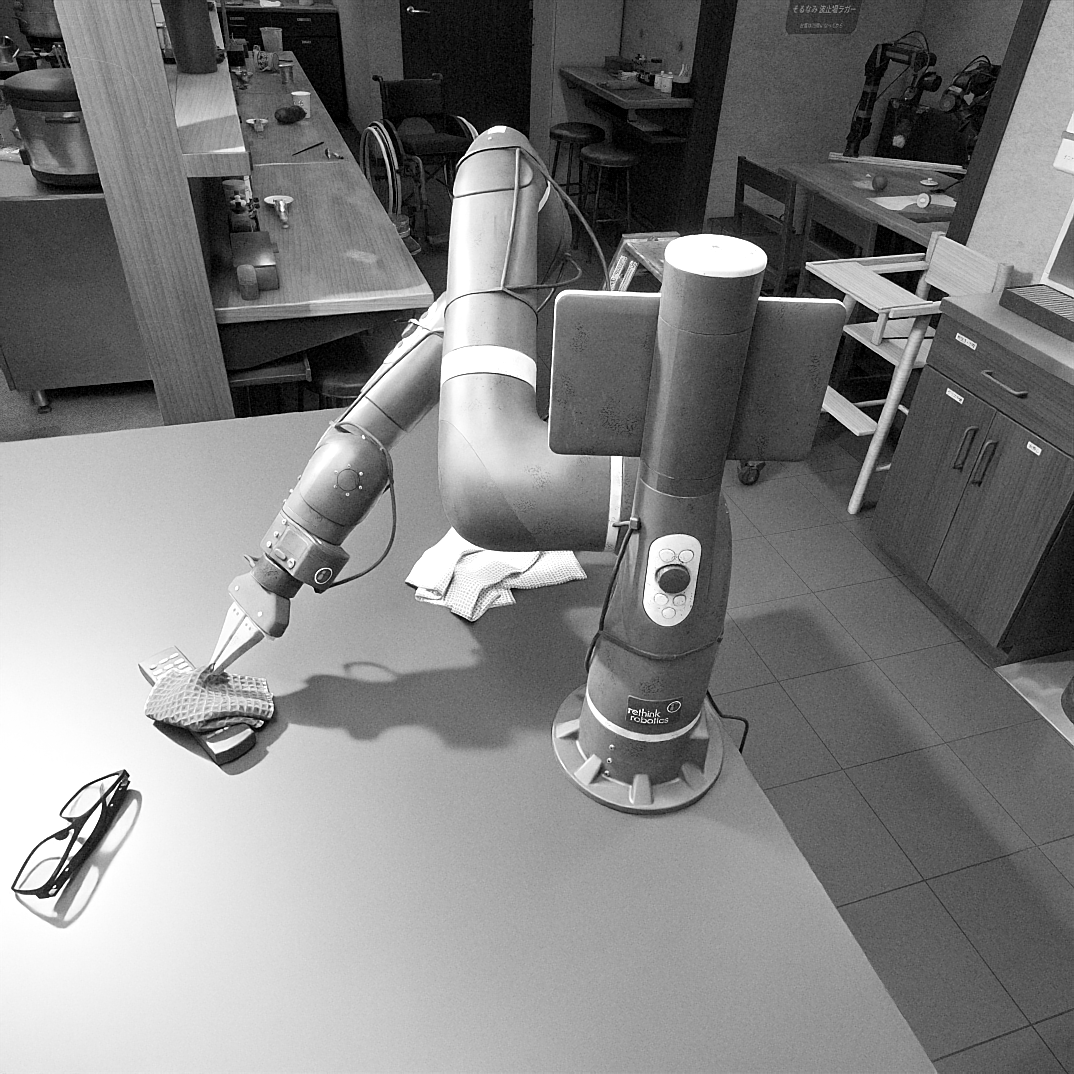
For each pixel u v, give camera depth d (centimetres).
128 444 156.5
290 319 211.1
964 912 179.0
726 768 102.7
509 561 131.7
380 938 84.4
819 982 82.8
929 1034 159.4
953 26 438.6
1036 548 213.9
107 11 153.8
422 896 88.1
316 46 717.0
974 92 367.8
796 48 446.1
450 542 134.5
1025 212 269.0
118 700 107.6
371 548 134.5
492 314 91.7
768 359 76.7
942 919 177.6
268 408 339.9
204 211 238.7
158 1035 76.8
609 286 100.5
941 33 446.3
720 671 232.2
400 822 95.0
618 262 291.3
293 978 81.1
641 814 97.0
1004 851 191.1
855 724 219.0
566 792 99.0
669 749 96.4
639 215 496.2
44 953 82.2
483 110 646.5
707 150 461.5
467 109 642.6
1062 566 218.2
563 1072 75.6
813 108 467.8
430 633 119.5
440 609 123.6
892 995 164.7
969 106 345.4
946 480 239.2
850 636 245.6
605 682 94.0
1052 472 206.2
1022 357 209.4
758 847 94.3
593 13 504.2
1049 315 212.1
